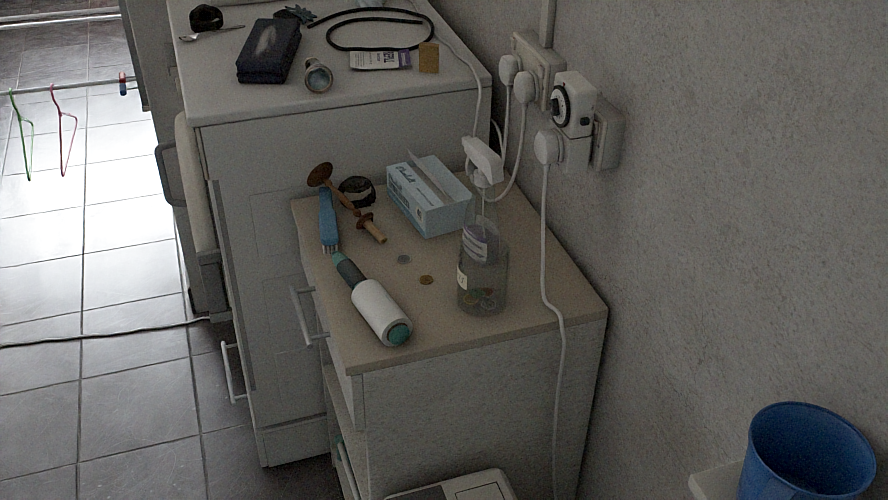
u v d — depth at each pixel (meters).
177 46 1.671
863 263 0.805
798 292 0.904
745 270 0.989
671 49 1.052
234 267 1.651
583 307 1.334
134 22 1.945
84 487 1.998
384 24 1.776
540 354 1.344
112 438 2.118
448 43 1.684
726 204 1.001
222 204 1.558
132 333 2.431
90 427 2.146
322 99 1.498
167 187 2.059
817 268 0.868
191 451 2.088
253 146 1.508
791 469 0.907
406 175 1.531
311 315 1.787
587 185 1.357
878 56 0.742
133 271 2.662
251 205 1.578
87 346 2.385
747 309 0.999
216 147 1.485
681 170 1.082
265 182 1.560
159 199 2.995
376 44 1.692
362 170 1.613
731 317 1.034
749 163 0.944
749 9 0.896
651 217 1.178
